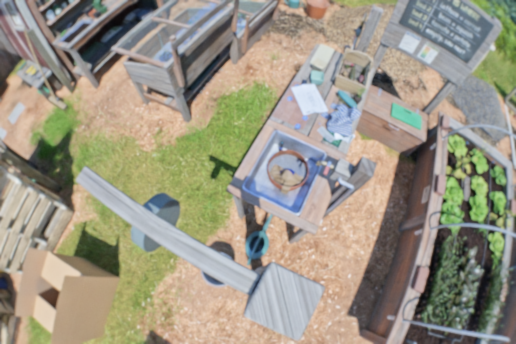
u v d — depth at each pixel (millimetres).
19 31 2231
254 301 302
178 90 2281
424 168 2356
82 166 2496
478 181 1944
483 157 2147
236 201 1778
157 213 591
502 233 1757
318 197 1554
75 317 1387
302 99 1873
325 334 1908
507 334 1405
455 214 1747
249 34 3076
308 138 1730
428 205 1830
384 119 2376
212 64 2831
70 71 2935
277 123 1776
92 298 1626
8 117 2891
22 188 1592
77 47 2366
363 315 1971
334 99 1889
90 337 1579
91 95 2991
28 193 1742
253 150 1681
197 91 2938
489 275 1584
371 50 3223
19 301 1157
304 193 1768
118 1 2626
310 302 302
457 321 1382
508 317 1598
